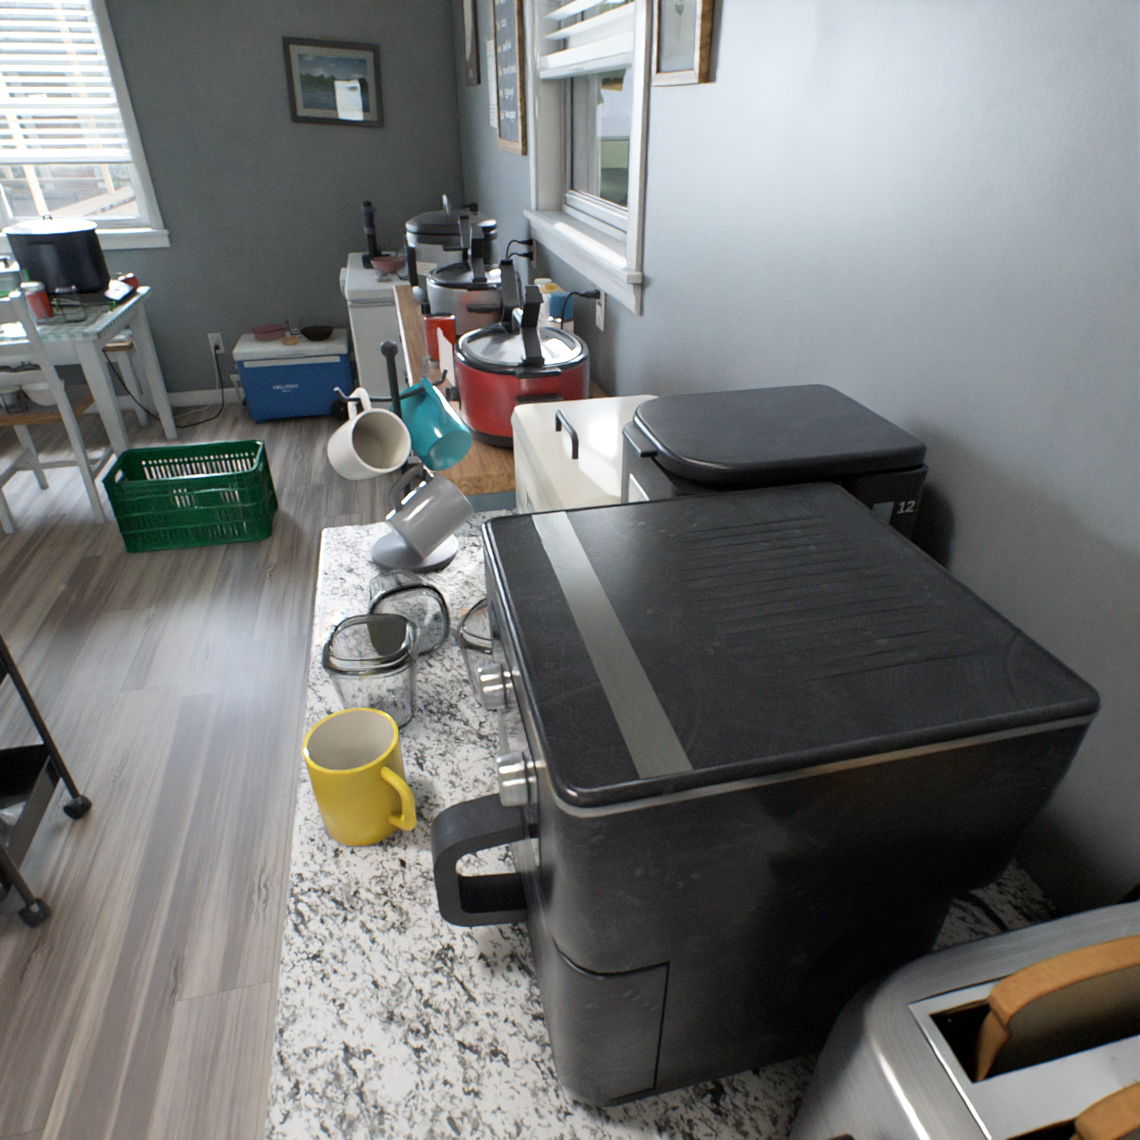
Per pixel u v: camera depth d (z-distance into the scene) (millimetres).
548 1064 539
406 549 1138
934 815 411
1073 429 573
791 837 391
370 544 1183
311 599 2706
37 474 3448
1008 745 394
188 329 4268
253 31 3666
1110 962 367
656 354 1463
